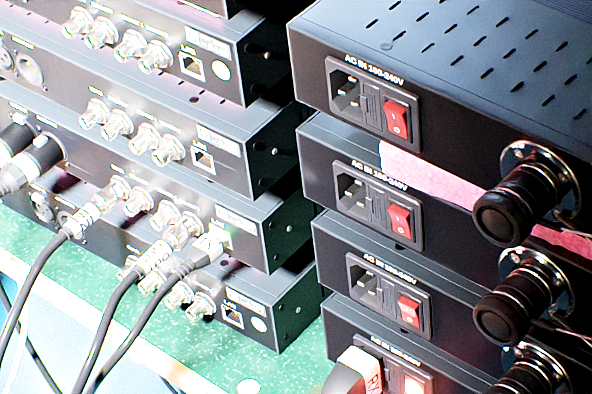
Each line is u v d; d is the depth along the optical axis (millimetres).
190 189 902
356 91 699
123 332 973
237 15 798
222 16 760
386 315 771
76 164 972
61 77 910
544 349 702
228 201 890
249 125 837
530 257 663
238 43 784
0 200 1063
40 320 1946
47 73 918
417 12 683
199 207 908
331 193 741
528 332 706
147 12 815
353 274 772
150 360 959
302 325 955
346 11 688
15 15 928
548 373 709
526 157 625
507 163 635
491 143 639
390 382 807
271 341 943
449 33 670
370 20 682
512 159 631
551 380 707
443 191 681
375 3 690
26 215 1051
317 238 775
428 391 787
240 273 938
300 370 937
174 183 909
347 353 799
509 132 628
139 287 980
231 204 888
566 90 637
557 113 627
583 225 631
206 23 796
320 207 921
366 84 668
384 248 753
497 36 666
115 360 871
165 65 829
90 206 933
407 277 742
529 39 663
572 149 611
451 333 746
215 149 850
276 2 803
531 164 624
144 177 927
